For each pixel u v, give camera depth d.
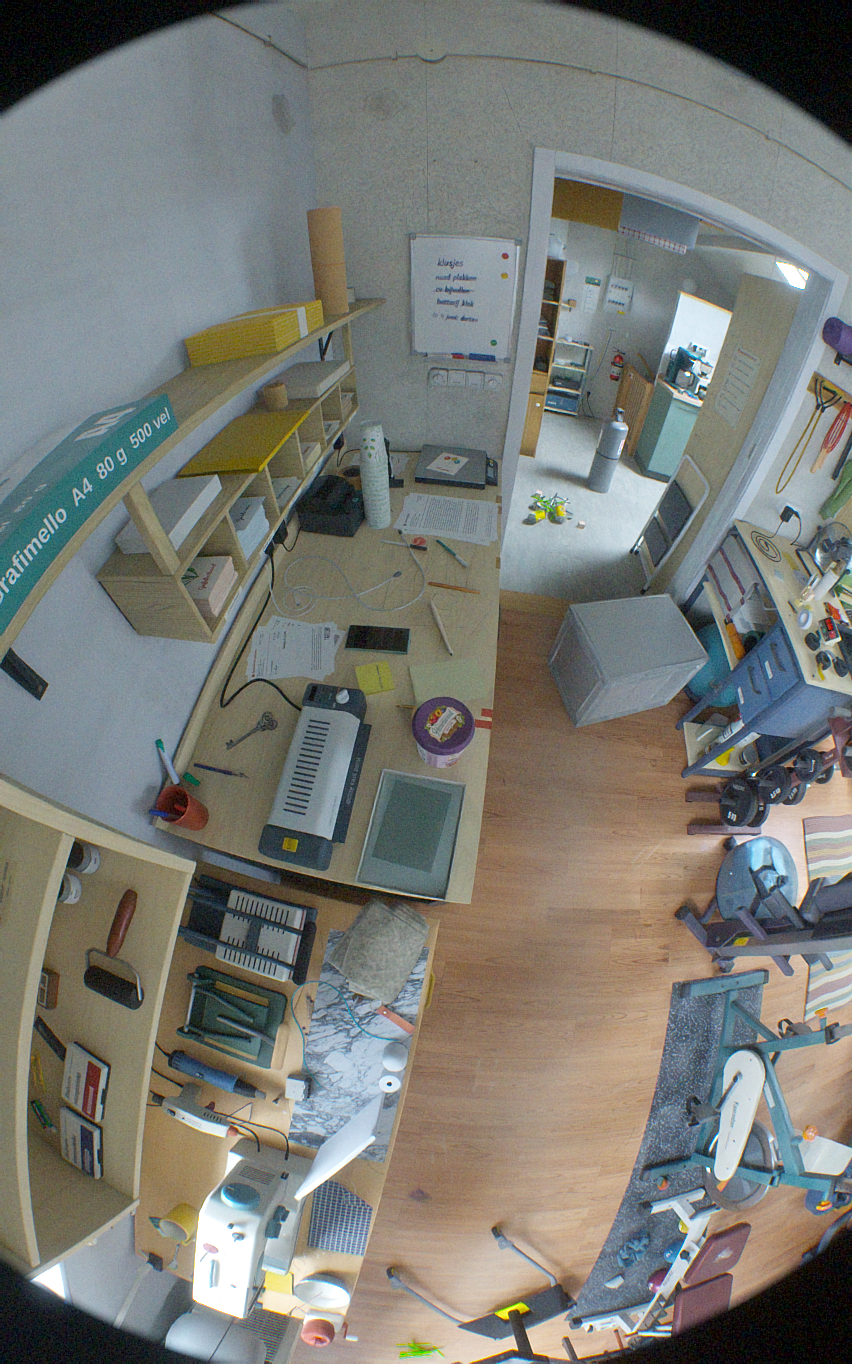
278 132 0.335
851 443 0.753
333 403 0.934
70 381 0.333
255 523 0.679
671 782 1.652
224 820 0.749
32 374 0.270
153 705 0.701
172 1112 0.425
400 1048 0.603
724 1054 0.878
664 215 0.883
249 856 0.713
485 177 0.540
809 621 0.942
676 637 1.564
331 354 1.150
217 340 0.498
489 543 1.148
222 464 0.618
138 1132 0.242
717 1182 0.438
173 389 0.468
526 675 1.972
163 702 0.733
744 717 1.228
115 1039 0.316
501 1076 1.060
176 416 0.387
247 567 0.676
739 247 1.008
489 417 1.303
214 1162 0.439
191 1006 0.621
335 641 0.969
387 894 1.356
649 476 3.065
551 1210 0.650
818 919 0.723
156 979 0.371
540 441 3.319
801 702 1.009
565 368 3.227
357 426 1.423
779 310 0.705
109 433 0.273
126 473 0.304
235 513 0.664
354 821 0.751
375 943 0.720
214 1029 0.606
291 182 0.504
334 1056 0.624
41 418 0.316
